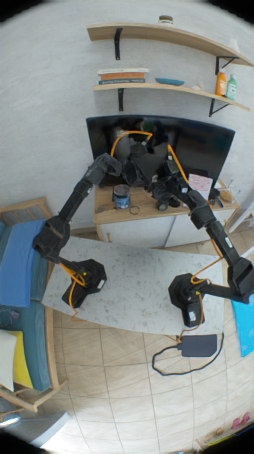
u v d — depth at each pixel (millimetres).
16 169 781
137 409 479
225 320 883
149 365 751
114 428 313
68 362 759
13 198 975
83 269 609
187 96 547
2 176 786
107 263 809
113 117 527
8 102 413
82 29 185
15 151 676
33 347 536
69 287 678
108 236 917
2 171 755
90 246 878
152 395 570
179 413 392
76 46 274
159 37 232
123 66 410
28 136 628
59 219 406
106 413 448
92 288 717
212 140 544
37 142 677
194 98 552
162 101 583
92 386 634
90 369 735
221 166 649
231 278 301
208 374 613
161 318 616
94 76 441
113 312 648
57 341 865
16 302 666
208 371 632
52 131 649
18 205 964
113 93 534
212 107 579
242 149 817
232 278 297
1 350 349
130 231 939
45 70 346
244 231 1388
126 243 1066
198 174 724
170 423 316
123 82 391
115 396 578
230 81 353
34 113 529
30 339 563
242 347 662
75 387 613
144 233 981
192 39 183
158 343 858
